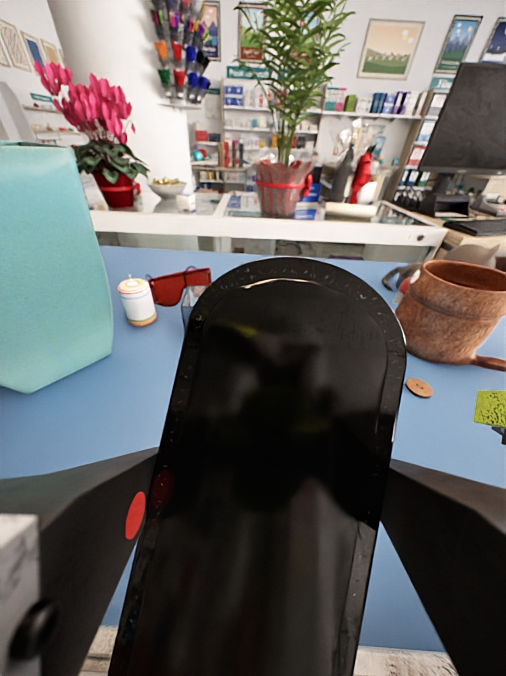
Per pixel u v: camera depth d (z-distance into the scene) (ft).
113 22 5.084
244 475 0.223
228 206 4.073
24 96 10.893
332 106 15.122
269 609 0.213
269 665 0.210
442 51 14.104
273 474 0.221
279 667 0.210
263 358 0.230
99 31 5.133
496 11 13.157
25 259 0.795
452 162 3.688
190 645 0.217
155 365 1.284
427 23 13.467
